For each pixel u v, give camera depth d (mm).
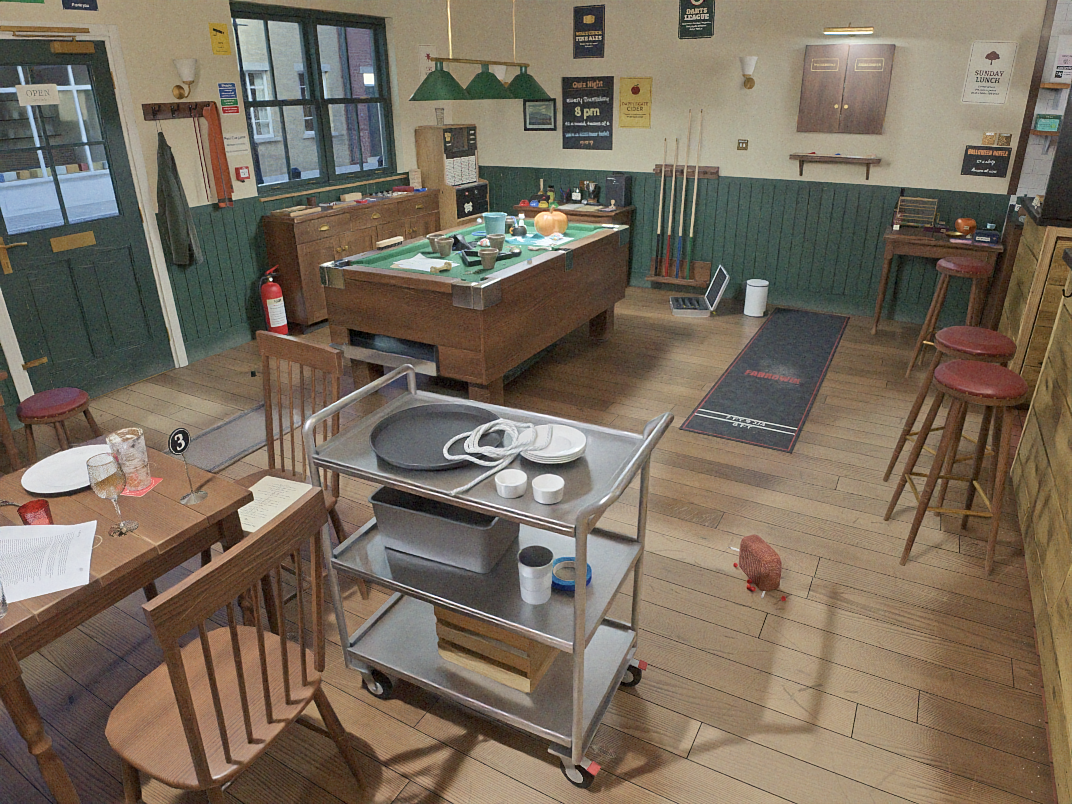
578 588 1445
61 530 1587
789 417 3776
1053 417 2590
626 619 2342
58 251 3794
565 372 4445
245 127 4716
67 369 3974
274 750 1865
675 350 4799
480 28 6216
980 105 4587
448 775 1796
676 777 1779
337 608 1885
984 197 4776
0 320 3582
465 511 1998
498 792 1748
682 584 2506
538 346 3920
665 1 5357
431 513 2026
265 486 2312
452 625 1943
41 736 1417
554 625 1592
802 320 5394
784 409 3873
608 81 5809
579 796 1735
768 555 2424
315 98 5368
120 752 1347
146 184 4162
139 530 1595
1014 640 2187
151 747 1358
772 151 5392
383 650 1952
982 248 4471
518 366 4508
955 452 2771
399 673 1873
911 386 4163
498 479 1537
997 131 4594
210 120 4388
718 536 2775
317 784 1769
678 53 5461
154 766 1317
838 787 1733
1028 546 2554
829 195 5304
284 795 1737
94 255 3998
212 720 1425
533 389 4195
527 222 4985
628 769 1805
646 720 1952
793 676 2088
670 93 5612
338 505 3026
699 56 5391
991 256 4483
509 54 6175
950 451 2779
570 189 6383
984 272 3865
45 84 3533
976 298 4085
